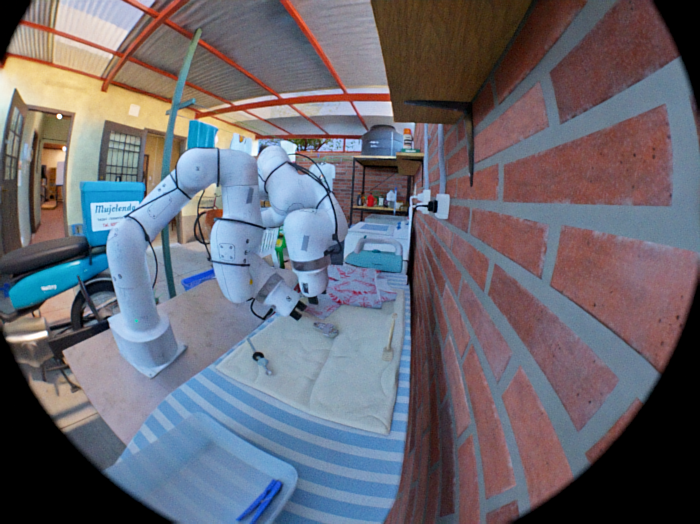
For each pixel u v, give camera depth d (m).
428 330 0.586
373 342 0.369
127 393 0.112
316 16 1.165
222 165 0.333
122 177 1.951
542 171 0.145
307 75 2.100
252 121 4.052
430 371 0.420
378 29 0.205
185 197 0.384
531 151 0.166
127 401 0.098
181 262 2.399
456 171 0.509
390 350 0.311
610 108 0.051
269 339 0.349
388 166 4.110
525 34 0.126
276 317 0.439
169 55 1.411
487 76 0.263
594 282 0.062
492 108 0.261
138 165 2.237
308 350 0.334
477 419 0.127
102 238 0.579
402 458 0.111
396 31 0.204
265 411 0.180
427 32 0.196
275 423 0.162
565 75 0.089
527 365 0.104
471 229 0.357
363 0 0.980
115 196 0.660
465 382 0.213
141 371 0.172
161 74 1.671
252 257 0.402
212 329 0.382
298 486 0.071
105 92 1.462
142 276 0.237
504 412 0.095
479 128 0.330
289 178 0.412
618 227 0.050
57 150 3.612
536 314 0.121
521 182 0.188
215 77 2.058
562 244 0.107
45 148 2.804
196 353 0.288
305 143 9.049
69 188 1.143
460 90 0.322
